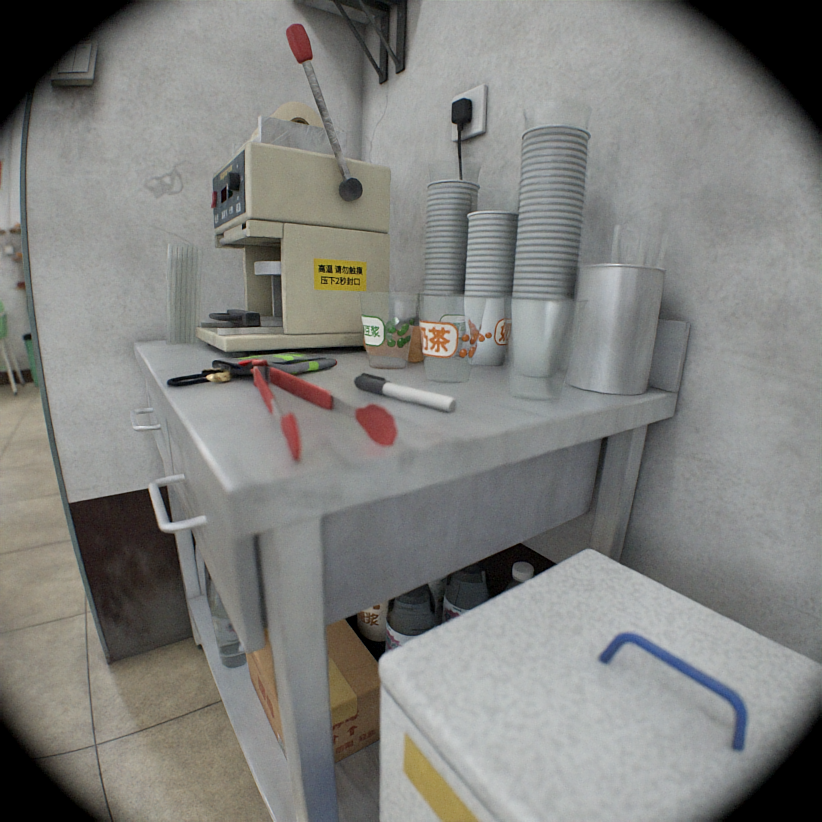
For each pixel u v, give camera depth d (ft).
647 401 1.659
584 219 2.057
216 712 3.031
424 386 1.725
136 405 3.062
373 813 1.957
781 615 1.557
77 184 2.497
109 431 2.994
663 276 1.622
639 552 2.068
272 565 0.985
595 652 1.000
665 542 1.953
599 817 0.628
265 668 2.296
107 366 2.889
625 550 2.130
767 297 1.487
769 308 1.487
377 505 1.283
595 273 1.638
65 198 2.480
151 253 2.872
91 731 2.711
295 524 0.964
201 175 2.918
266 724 2.417
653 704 0.848
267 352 2.516
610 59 1.781
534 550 2.629
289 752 1.216
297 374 1.882
